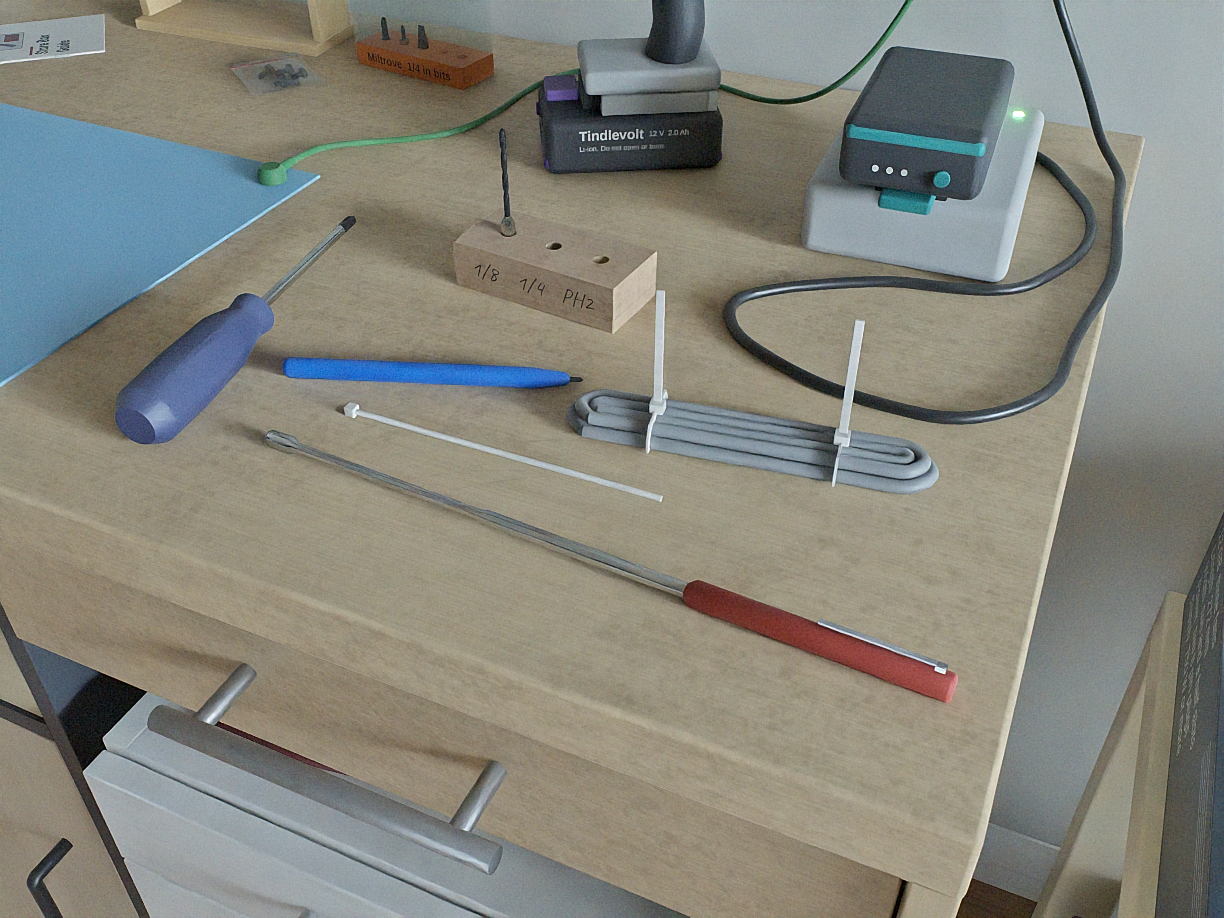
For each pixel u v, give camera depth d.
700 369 0.551
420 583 0.440
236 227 0.661
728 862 0.451
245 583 0.444
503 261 0.587
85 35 0.914
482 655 0.412
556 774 0.467
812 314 0.589
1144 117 0.760
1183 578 0.948
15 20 0.948
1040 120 0.676
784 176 0.715
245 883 0.648
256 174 0.715
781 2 0.816
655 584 0.432
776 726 0.387
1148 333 0.842
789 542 0.457
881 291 0.607
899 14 0.698
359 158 0.738
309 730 0.534
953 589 0.437
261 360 0.559
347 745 0.527
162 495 0.481
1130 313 0.839
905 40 0.796
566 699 0.400
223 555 0.453
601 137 0.701
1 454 0.503
